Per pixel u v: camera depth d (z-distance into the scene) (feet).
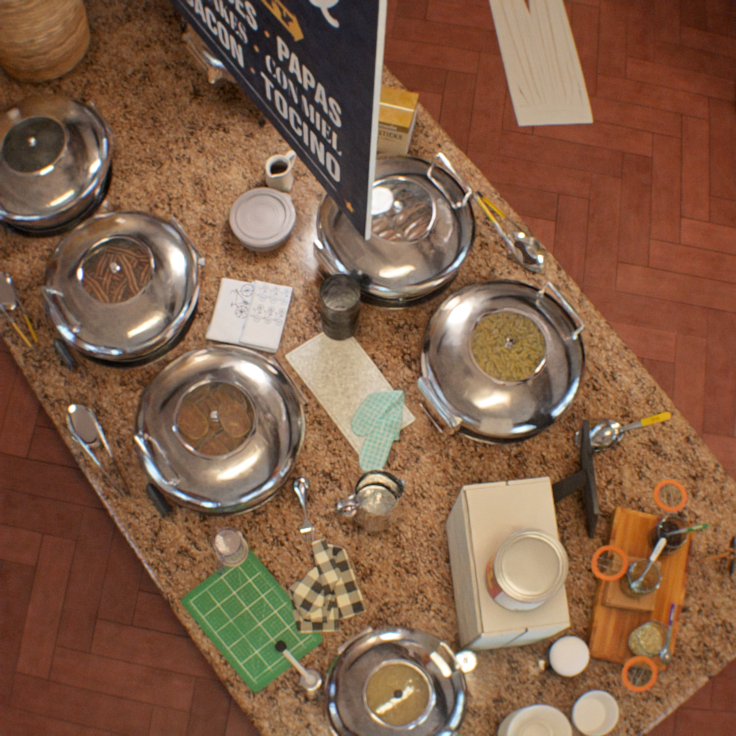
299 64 5.435
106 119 9.985
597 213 13.216
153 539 8.566
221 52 6.508
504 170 13.387
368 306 9.362
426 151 9.948
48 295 8.748
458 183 9.273
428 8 14.303
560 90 13.869
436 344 8.669
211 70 9.289
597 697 8.126
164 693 10.971
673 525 8.404
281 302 9.291
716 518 8.772
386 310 9.354
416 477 8.832
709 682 11.167
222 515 8.650
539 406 8.489
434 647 7.591
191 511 8.663
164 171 9.789
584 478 8.173
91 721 10.816
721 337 12.672
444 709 7.382
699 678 8.274
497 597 7.127
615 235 13.114
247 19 5.713
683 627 8.429
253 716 8.086
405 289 8.913
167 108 10.044
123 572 11.430
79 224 9.035
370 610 8.425
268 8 5.329
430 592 8.492
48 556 11.452
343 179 5.918
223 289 9.334
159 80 10.162
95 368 9.075
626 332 12.649
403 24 14.182
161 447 8.238
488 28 14.212
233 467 8.181
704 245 13.119
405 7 14.295
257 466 8.221
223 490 8.173
